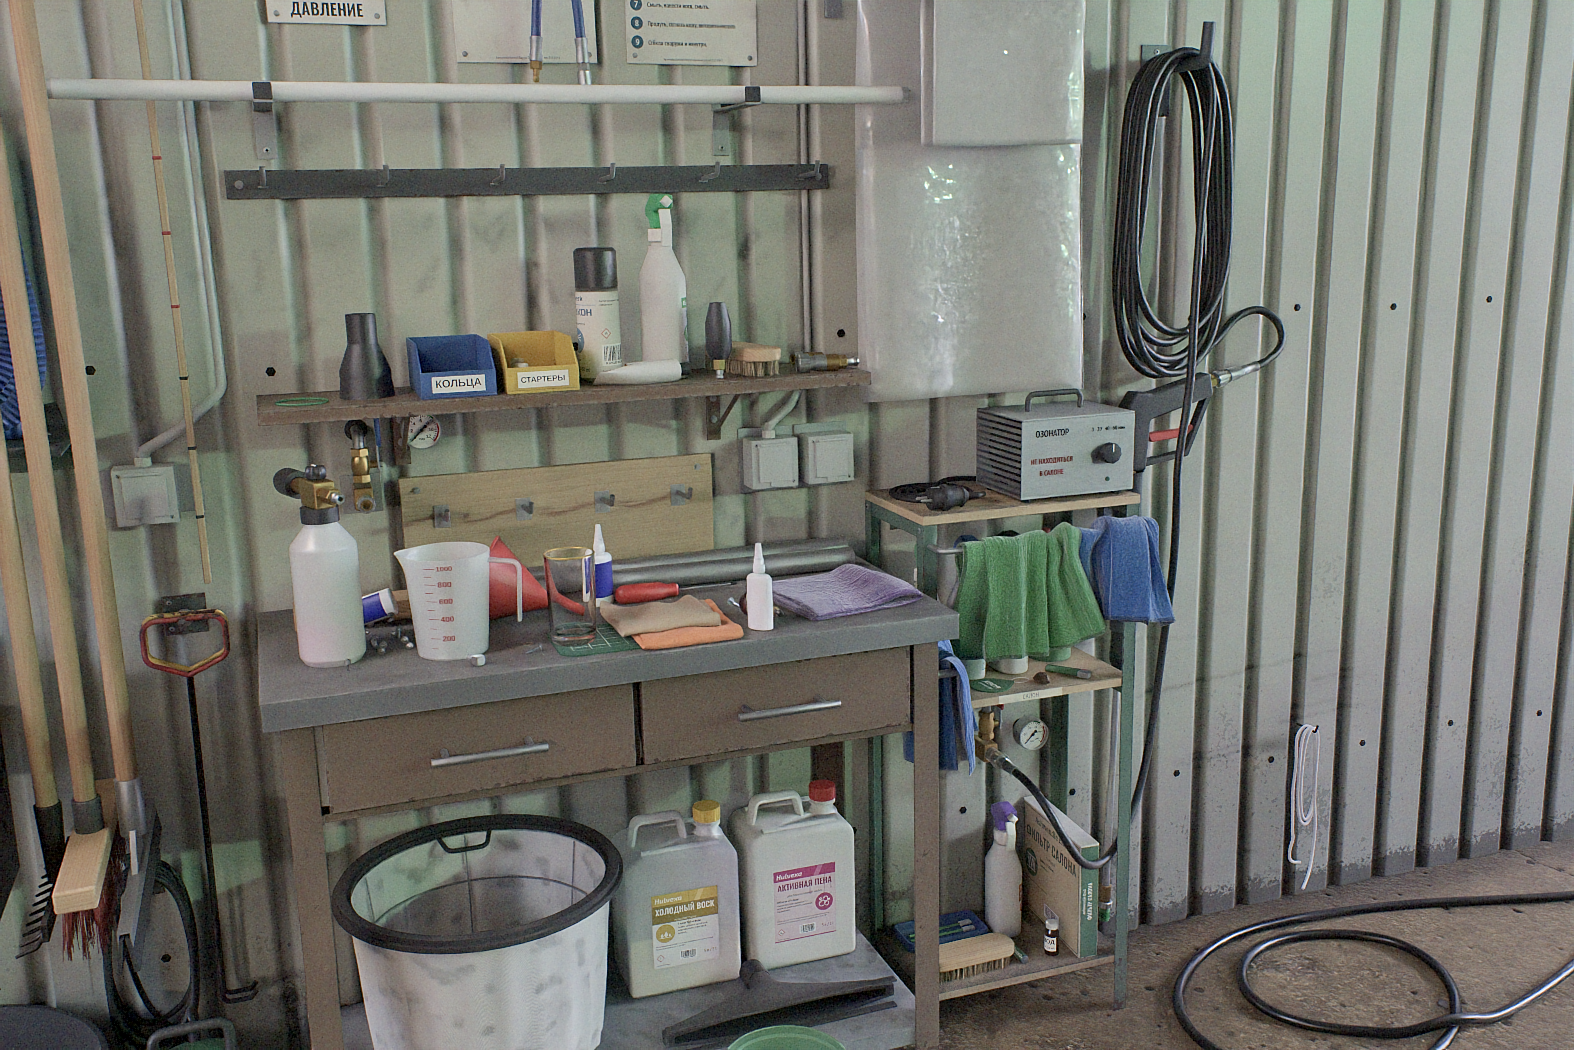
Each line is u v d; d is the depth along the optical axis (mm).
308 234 2107
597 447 2317
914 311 2339
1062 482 2357
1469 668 3056
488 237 2194
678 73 2245
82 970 2206
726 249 2325
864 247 2310
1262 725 2898
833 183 2364
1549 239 2898
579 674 1909
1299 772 2890
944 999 2477
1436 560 2969
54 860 1919
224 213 2064
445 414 2225
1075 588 2297
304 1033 2348
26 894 2169
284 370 2133
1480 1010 2589
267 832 2269
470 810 2366
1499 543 3015
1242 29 2567
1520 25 2769
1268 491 2789
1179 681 2807
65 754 2136
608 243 2268
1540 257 2899
